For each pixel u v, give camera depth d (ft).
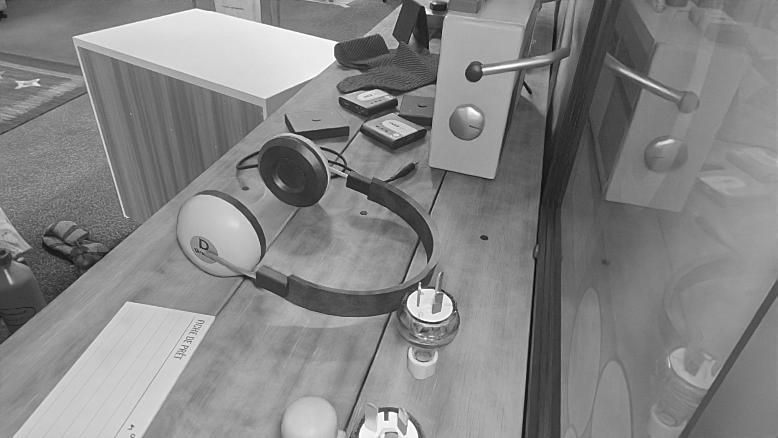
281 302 1.401
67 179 6.194
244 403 1.142
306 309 1.385
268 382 1.190
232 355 1.248
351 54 2.954
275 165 1.707
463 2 1.743
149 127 4.324
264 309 1.377
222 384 1.179
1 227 4.259
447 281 1.504
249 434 1.083
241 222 1.335
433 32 3.624
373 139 2.225
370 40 3.013
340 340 1.303
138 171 4.756
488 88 1.766
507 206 1.847
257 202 1.788
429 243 1.563
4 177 6.161
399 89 2.650
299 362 1.241
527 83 2.884
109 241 5.286
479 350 1.299
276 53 4.210
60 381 1.156
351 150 2.133
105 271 1.466
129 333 1.278
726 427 0.300
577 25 2.403
